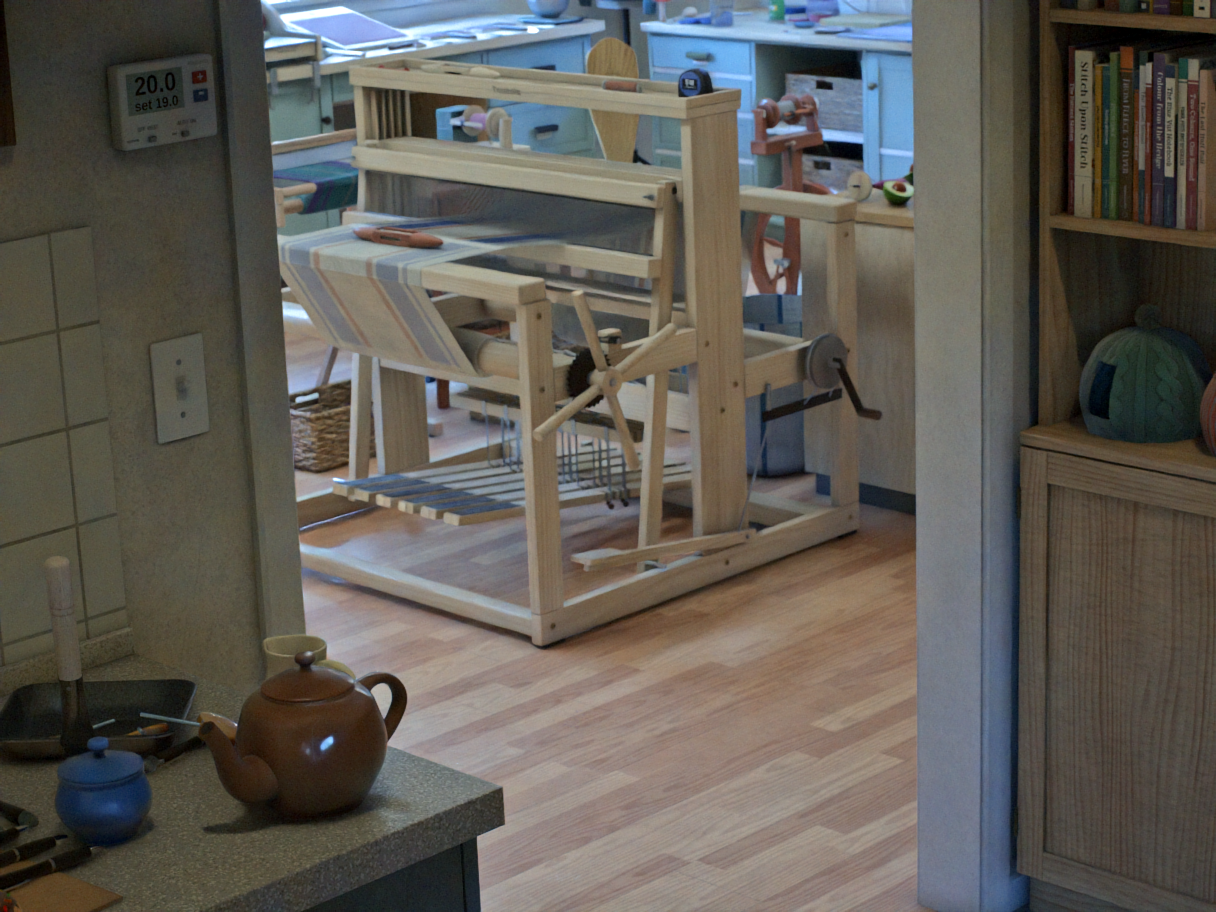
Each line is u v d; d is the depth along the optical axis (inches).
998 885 165.68
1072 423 159.15
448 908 99.60
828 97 368.88
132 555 113.79
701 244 223.67
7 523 108.51
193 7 111.29
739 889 172.33
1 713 103.81
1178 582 152.41
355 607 230.08
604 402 235.15
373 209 249.82
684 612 225.75
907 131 356.57
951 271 155.96
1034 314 159.08
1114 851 160.04
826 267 250.03
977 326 155.52
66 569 98.11
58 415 109.46
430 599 226.92
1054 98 153.70
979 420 156.98
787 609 225.52
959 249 155.18
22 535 109.14
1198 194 148.74
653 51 385.62
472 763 194.84
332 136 276.02
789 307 274.05
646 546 227.85
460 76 238.24
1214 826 154.38
